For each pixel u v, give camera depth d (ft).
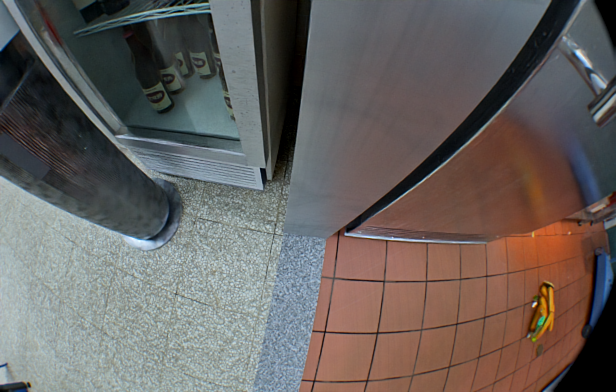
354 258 2.325
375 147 0.741
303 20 2.537
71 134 0.999
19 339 1.162
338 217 1.582
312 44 0.446
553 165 0.471
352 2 0.335
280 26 1.376
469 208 1.040
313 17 0.385
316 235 2.345
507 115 0.414
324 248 2.394
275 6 1.081
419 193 0.982
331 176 1.006
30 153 0.710
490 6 0.219
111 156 1.462
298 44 2.903
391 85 0.492
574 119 0.260
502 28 0.240
